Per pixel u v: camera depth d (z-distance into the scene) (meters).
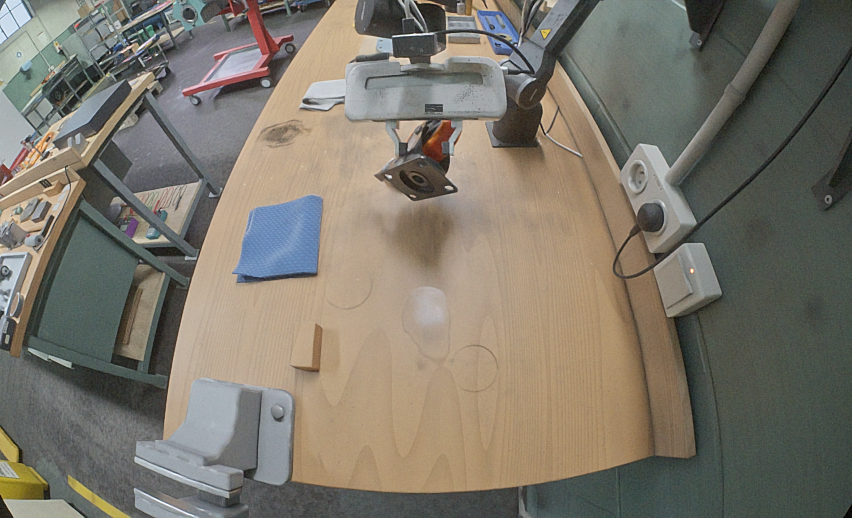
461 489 0.302
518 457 0.318
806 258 0.141
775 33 0.117
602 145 0.476
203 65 2.785
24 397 0.891
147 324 1.080
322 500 0.945
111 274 0.907
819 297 0.125
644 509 0.307
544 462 0.313
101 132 0.743
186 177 1.799
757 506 0.130
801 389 0.129
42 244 0.525
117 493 0.792
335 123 0.609
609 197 0.465
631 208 0.410
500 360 0.379
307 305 0.417
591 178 0.522
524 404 0.351
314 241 0.452
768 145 0.174
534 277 0.435
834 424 0.083
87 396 1.023
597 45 0.462
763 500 0.126
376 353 0.386
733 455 0.189
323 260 0.452
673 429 0.276
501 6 0.978
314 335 0.368
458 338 0.395
